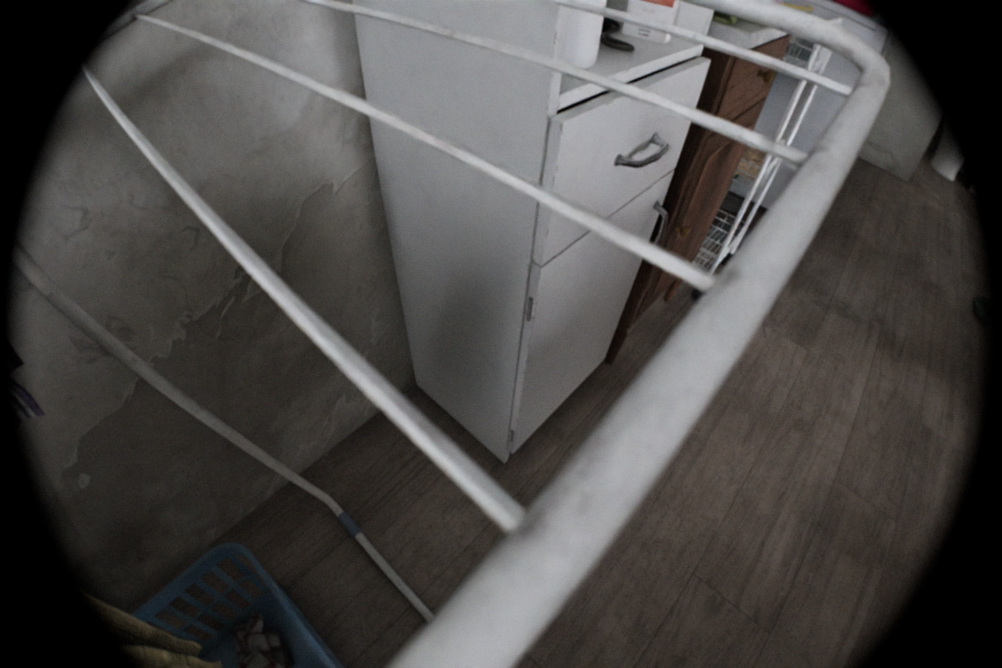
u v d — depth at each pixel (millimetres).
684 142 734
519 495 980
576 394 1165
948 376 1254
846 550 902
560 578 54
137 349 540
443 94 491
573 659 769
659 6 534
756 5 176
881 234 1784
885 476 1024
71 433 512
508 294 625
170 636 205
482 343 766
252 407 765
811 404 1170
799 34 171
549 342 732
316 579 840
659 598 844
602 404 1148
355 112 606
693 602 839
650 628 807
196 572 625
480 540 912
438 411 1112
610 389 1180
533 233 519
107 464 582
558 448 1060
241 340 670
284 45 480
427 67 484
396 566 868
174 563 806
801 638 783
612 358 1209
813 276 1547
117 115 153
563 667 760
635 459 62
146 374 452
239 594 728
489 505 63
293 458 938
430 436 69
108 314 486
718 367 71
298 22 476
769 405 1164
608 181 556
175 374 607
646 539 924
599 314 872
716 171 879
